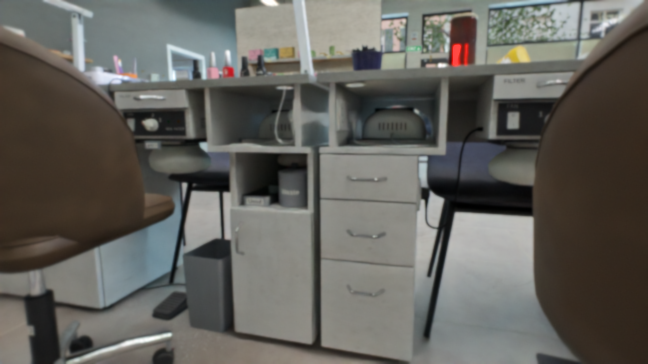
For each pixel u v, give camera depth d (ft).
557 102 1.092
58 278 4.136
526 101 2.552
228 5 25.452
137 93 3.414
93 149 1.914
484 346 3.419
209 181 4.493
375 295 2.953
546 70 2.450
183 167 3.592
